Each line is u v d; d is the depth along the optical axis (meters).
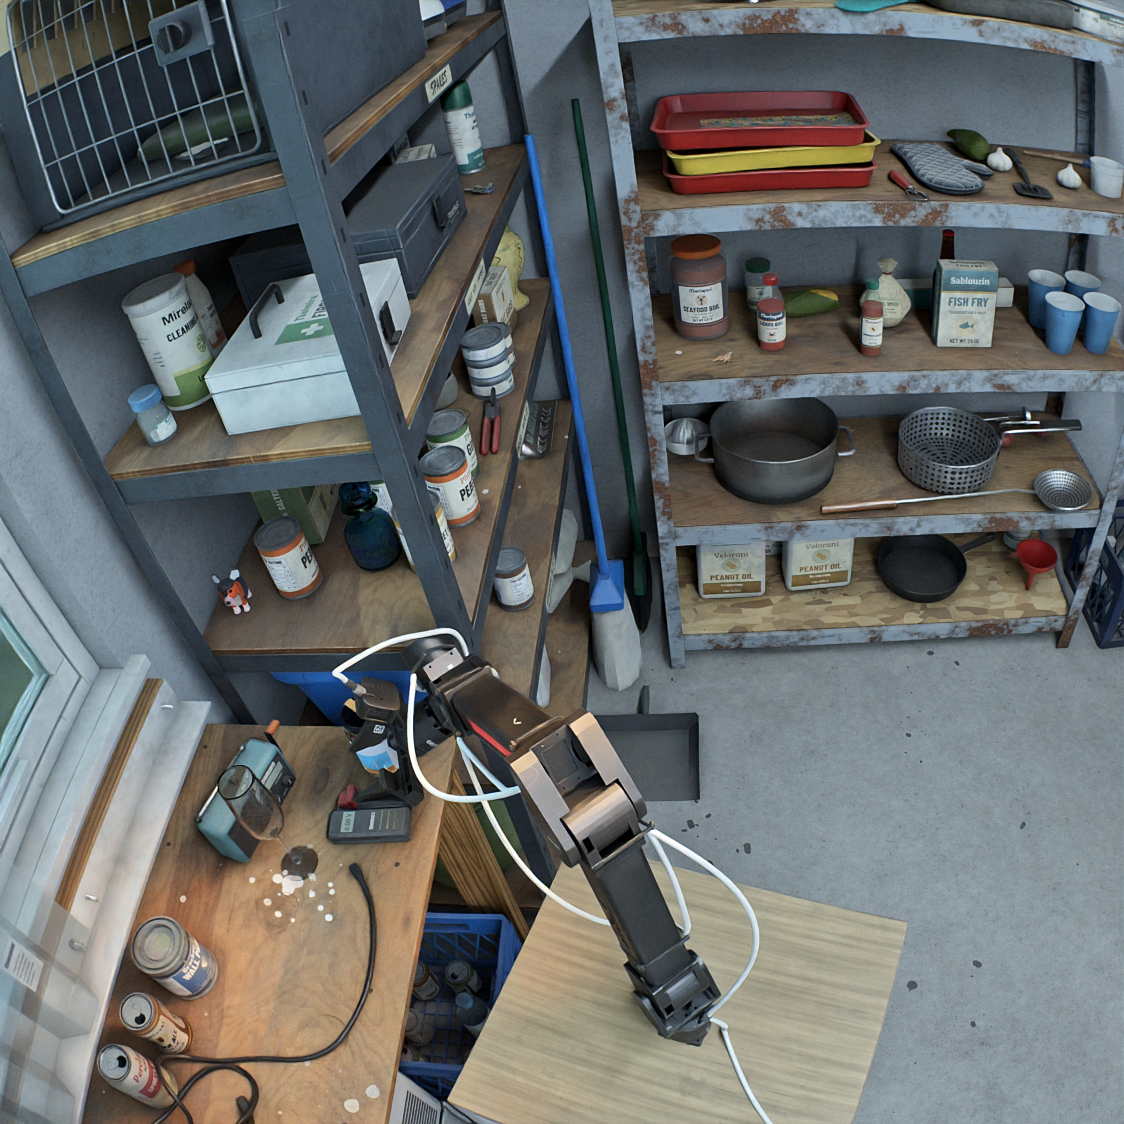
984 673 2.190
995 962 1.621
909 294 1.848
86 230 0.807
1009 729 2.048
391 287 1.132
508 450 1.542
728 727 2.217
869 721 2.153
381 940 1.069
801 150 1.459
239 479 1.038
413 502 1.036
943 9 1.195
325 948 1.068
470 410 1.661
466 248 1.378
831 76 1.657
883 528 1.976
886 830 1.921
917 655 2.277
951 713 2.121
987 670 2.195
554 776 0.760
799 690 2.264
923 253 1.931
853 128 1.389
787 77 1.676
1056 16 1.126
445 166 1.381
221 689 1.352
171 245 0.815
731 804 2.051
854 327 1.844
